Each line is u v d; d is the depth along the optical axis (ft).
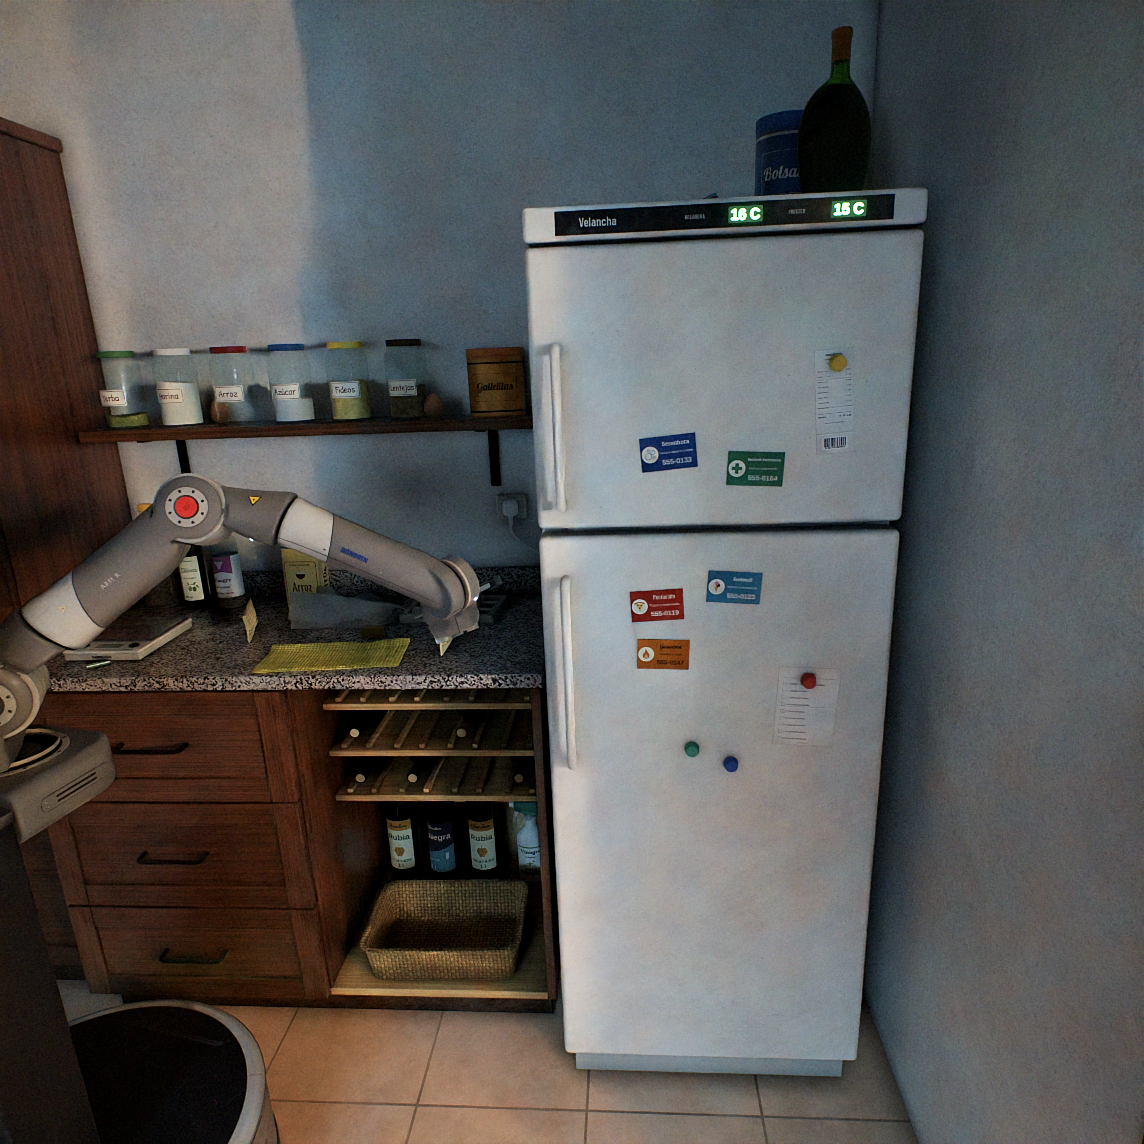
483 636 5.717
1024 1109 3.620
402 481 6.564
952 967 4.422
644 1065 5.529
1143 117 2.674
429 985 5.960
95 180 6.054
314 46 5.694
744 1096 5.376
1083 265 3.040
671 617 4.460
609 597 4.457
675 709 4.626
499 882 6.587
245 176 5.974
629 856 4.932
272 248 6.108
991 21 3.763
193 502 3.802
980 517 3.972
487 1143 5.124
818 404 4.081
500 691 5.899
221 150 5.933
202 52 5.754
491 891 6.598
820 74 5.531
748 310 3.976
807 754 4.651
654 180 5.793
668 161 5.751
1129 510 2.785
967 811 4.187
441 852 6.980
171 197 6.052
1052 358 3.273
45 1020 3.744
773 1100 5.340
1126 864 2.836
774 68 5.540
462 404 6.350
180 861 5.506
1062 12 3.155
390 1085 5.561
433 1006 6.169
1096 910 3.026
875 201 3.796
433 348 6.241
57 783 3.753
